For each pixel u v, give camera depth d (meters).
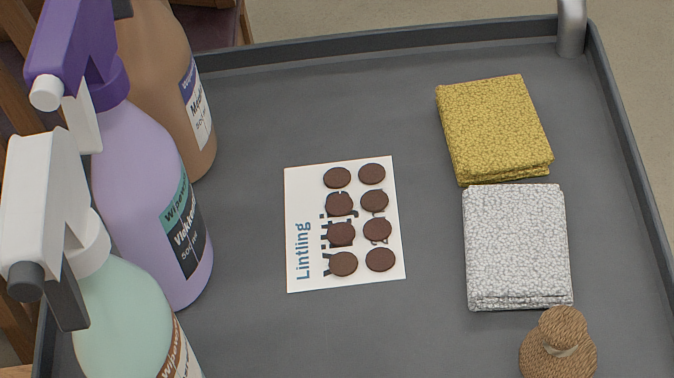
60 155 0.401
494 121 0.706
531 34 0.778
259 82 0.755
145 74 0.595
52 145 0.391
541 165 0.693
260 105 0.741
